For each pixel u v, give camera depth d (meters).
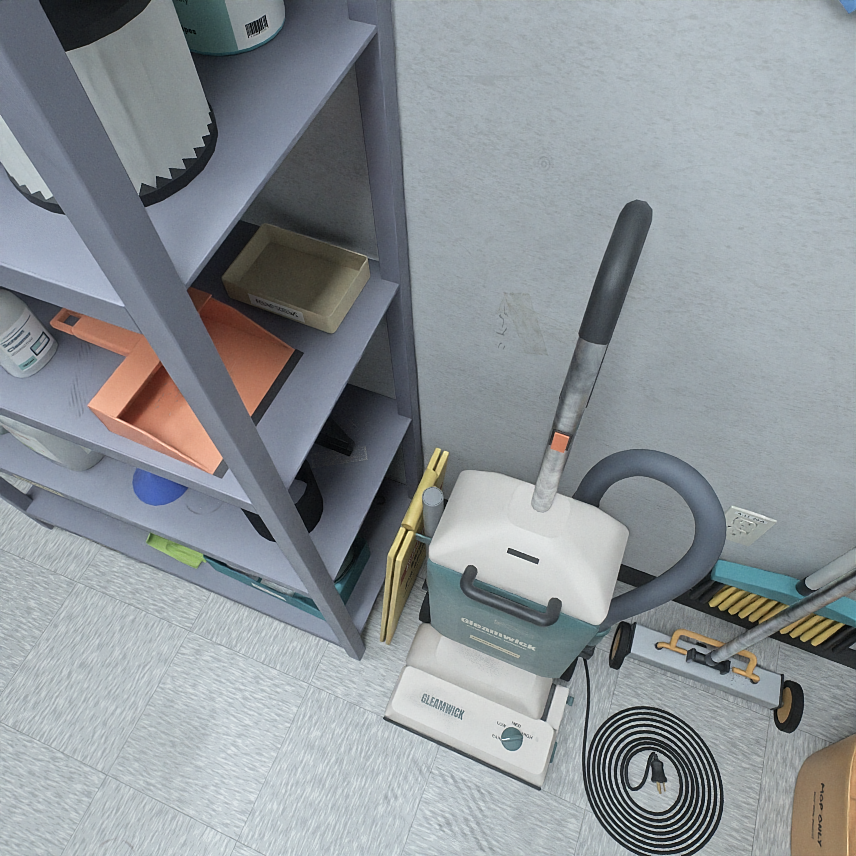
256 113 0.552
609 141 0.654
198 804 1.366
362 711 1.441
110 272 0.422
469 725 1.336
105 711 1.457
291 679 1.477
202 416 0.575
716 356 0.839
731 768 1.372
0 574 1.614
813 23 0.513
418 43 0.647
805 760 1.365
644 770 1.373
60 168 0.349
